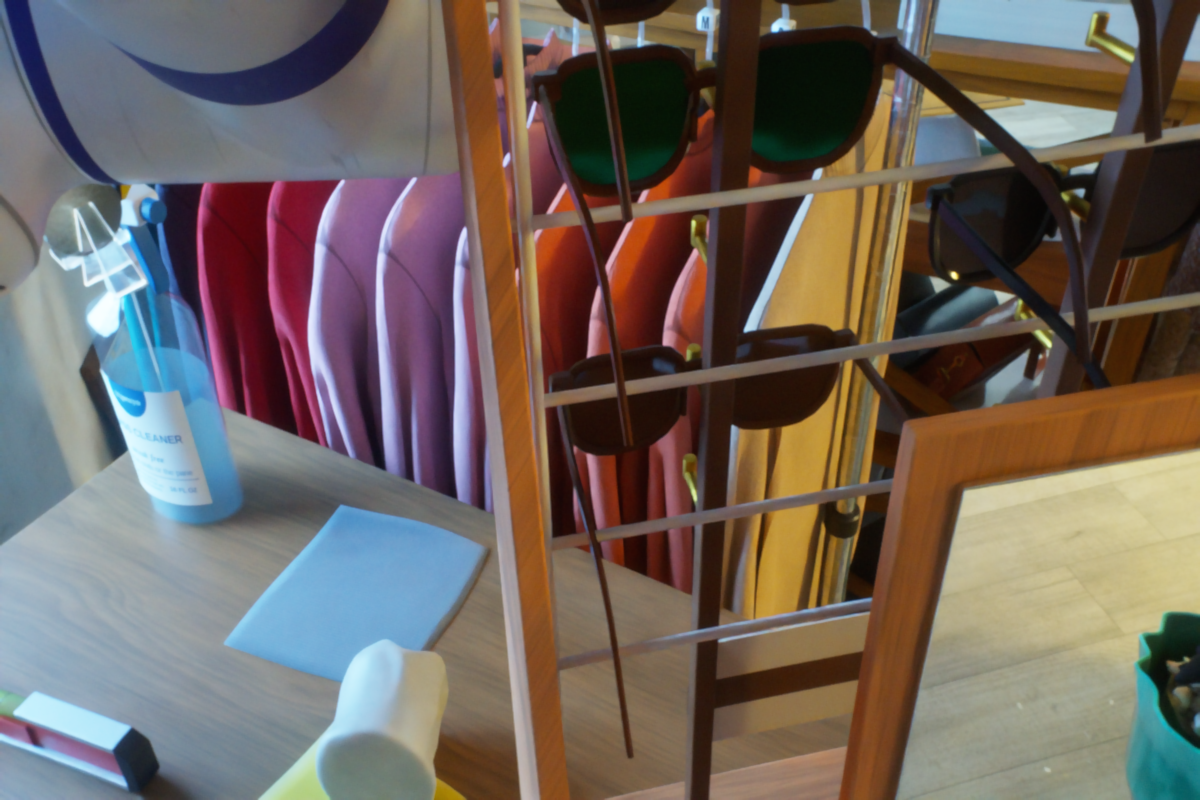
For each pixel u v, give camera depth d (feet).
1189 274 4.162
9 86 1.071
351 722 1.926
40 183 1.137
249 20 0.778
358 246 2.911
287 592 2.522
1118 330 4.436
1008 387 5.749
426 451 3.115
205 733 2.220
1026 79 4.049
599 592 2.502
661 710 2.234
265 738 2.205
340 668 2.337
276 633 2.422
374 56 0.984
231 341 3.252
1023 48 4.136
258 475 2.870
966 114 1.044
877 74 1.207
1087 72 3.939
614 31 4.925
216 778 2.135
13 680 2.348
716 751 2.154
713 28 2.767
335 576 2.559
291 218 2.970
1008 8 4.140
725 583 2.747
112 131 1.111
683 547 2.799
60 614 2.493
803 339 1.407
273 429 3.030
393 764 1.942
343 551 2.626
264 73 0.874
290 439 2.992
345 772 1.953
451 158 1.187
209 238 3.059
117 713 2.268
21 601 2.529
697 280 2.455
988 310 5.401
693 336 2.480
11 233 1.105
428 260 2.895
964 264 1.402
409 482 2.835
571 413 1.379
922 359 5.443
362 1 0.888
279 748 2.184
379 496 2.792
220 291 3.152
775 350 1.411
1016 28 4.161
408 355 2.947
